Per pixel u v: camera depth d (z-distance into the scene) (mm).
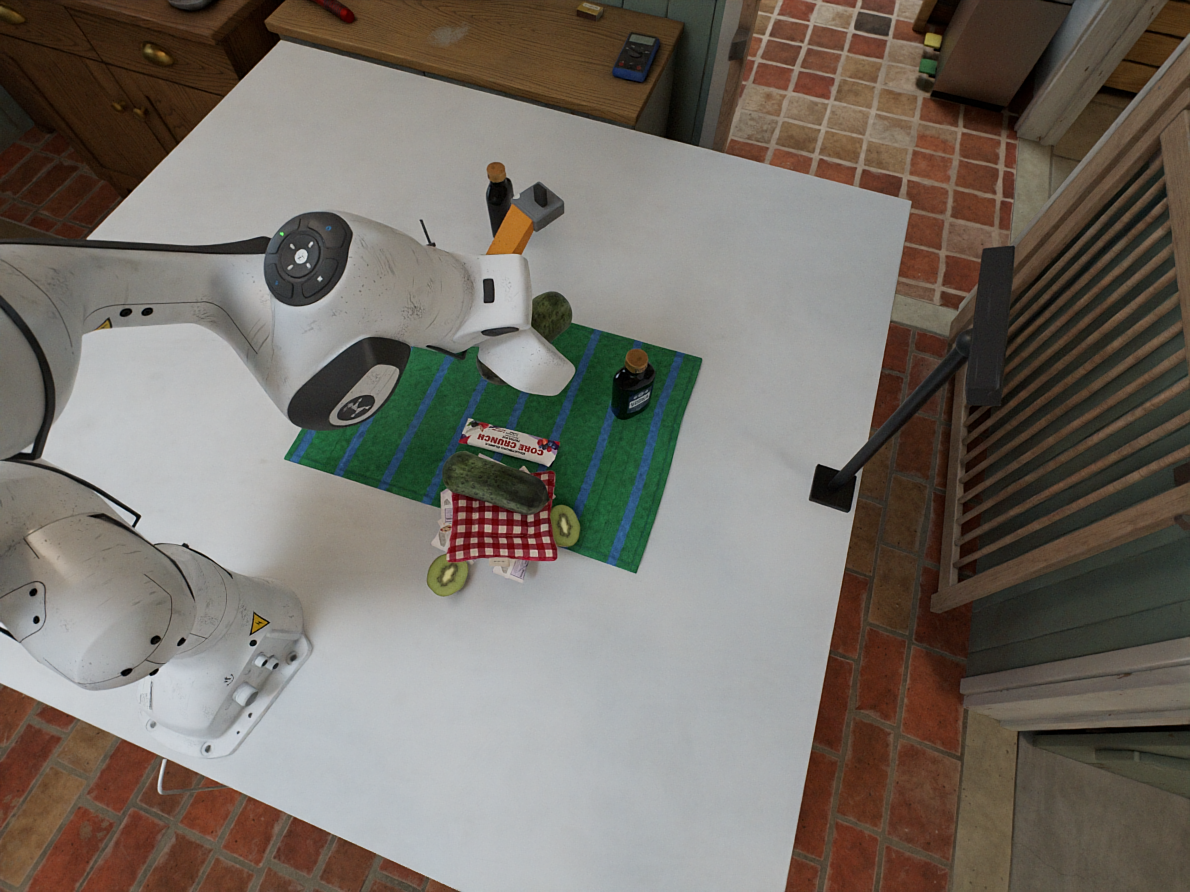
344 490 933
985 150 2478
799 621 855
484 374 695
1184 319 1044
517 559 848
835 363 1047
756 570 886
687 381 1022
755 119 2544
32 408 324
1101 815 1453
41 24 1622
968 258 2225
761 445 976
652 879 721
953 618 1654
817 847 1419
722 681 819
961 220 2307
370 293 443
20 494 510
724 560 892
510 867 725
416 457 954
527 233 571
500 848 733
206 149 1257
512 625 848
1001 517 1419
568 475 944
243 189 1209
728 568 887
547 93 1365
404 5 1503
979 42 2388
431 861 726
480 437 954
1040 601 1396
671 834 741
